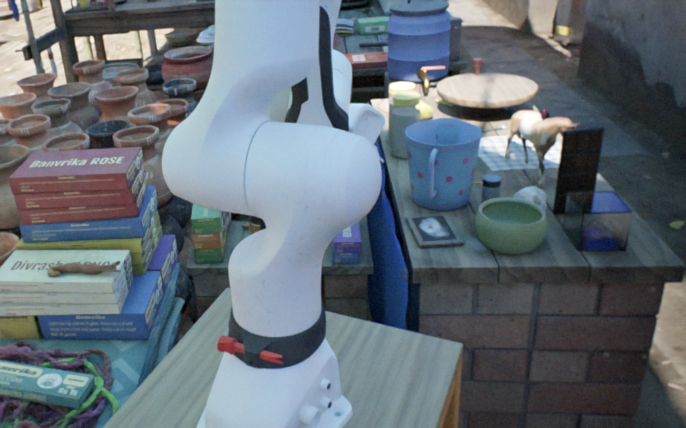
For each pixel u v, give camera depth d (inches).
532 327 45.25
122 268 48.59
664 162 121.41
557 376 46.40
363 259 59.74
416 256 45.17
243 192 26.94
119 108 90.91
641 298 42.78
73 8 165.17
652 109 135.85
